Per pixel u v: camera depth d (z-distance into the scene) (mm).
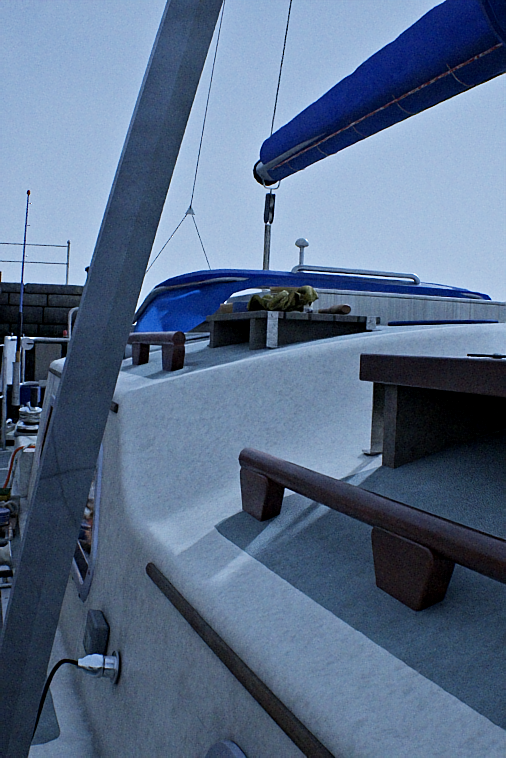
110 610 1176
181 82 78
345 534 844
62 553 80
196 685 788
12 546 2348
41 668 81
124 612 1094
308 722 566
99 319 78
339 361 1341
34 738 1133
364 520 733
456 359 840
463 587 650
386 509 696
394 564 678
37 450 3021
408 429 1002
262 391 1319
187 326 2411
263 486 960
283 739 595
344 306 1648
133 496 1205
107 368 79
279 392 1308
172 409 1340
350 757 506
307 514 938
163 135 78
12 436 4785
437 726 492
